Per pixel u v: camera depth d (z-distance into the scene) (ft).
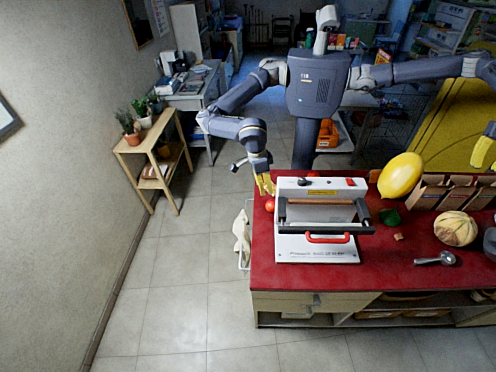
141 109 5.286
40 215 3.296
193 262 5.796
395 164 2.923
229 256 5.892
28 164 3.089
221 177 8.014
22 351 2.876
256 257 2.651
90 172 4.398
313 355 4.281
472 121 4.640
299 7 18.242
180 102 6.634
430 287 2.299
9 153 2.805
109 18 4.676
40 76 3.199
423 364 4.022
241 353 4.356
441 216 2.594
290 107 3.927
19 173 2.955
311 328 4.633
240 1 18.128
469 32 11.317
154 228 6.571
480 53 2.508
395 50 17.001
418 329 4.468
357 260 2.503
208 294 5.215
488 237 2.613
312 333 4.564
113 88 5.012
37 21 3.048
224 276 5.516
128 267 5.669
